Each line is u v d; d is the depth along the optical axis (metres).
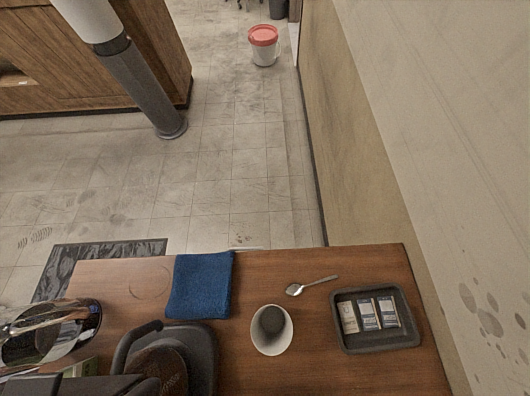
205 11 2.662
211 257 0.476
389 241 0.563
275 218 1.411
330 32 0.967
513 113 0.259
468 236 0.330
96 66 1.451
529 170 0.246
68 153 1.714
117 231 1.405
